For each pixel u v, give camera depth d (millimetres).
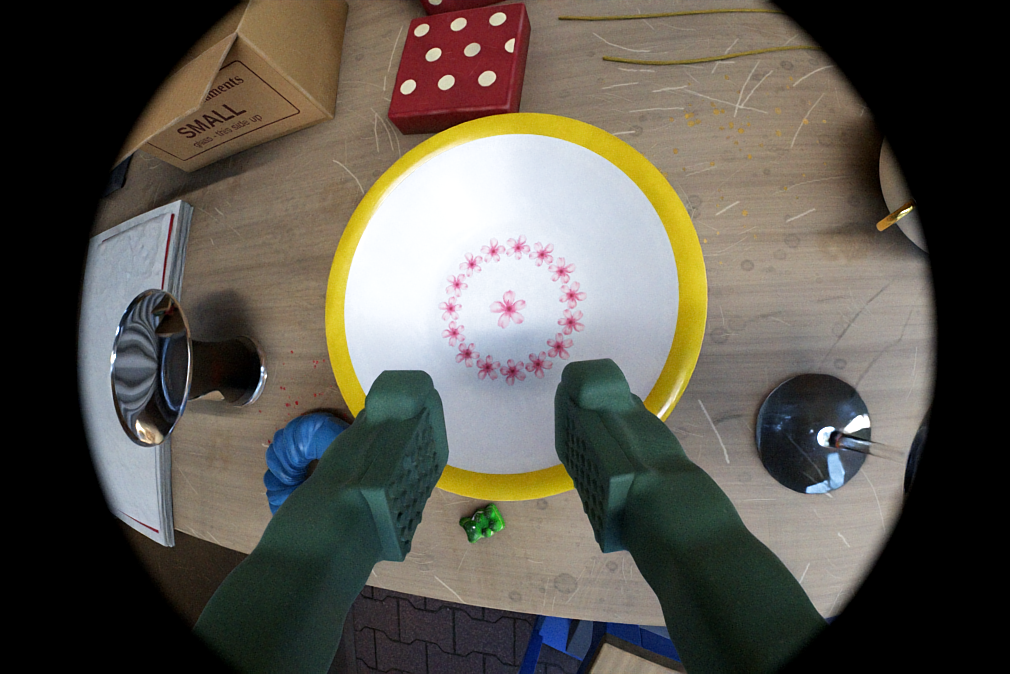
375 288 240
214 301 323
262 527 286
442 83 253
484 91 243
